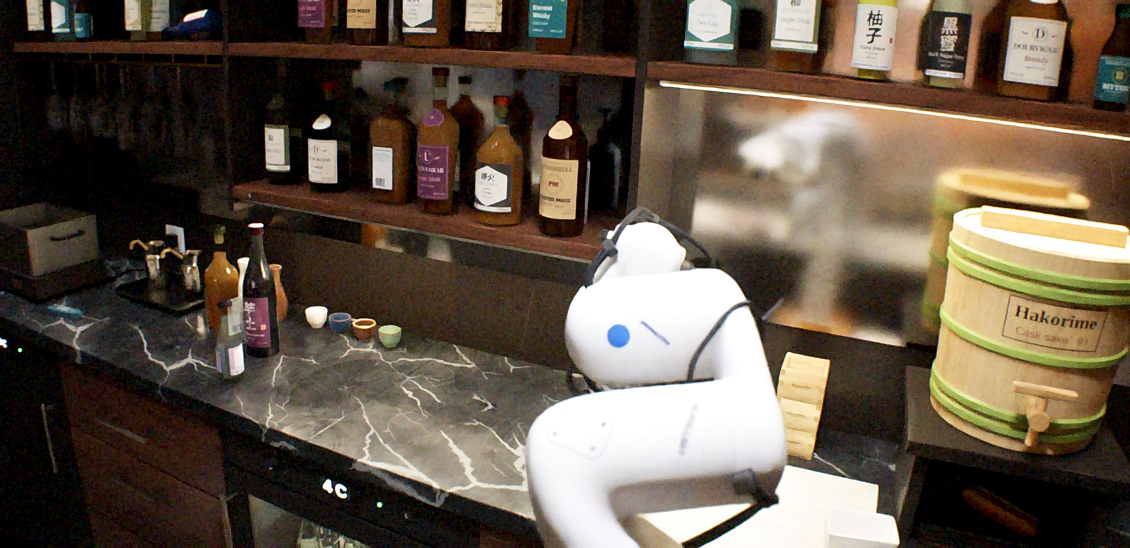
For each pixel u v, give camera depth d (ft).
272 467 4.563
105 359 5.218
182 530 5.320
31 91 6.800
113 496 5.678
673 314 1.839
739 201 4.728
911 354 4.471
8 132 6.704
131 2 5.728
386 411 4.821
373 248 6.063
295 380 5.155
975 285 3.359
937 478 4.201
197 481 5.066
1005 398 3.280
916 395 3.890
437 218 4.863
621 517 1.607
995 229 3.481
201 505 5.118
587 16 4.880
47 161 7.091
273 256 6.574
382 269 6.070
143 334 5.706
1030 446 3.264
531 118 5.211
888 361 4.543
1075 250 3.155
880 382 4.591
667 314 1.841
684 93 4.725
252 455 4.741
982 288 3.316
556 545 1.544
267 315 5.398
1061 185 3.883
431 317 5.966
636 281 1.924
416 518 4.226
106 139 7.286
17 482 6.515
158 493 5.250
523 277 5.530
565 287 5.402
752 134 4.601
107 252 7.681
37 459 6.188
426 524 4.204
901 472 3.918
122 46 5.812
